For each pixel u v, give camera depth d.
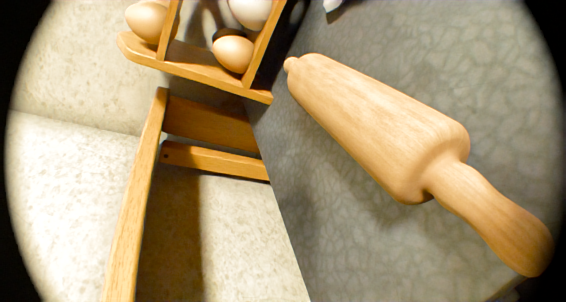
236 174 0.441
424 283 0.112
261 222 0.402
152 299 0.240
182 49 0.312
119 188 0.328
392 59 0.157
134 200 0.191
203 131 0.403
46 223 0.240
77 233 0.252
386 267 0.132
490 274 0.088
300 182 0.225
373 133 0.105
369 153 0.107
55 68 0.320
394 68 0.154
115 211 0.298
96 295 0.215
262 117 0.340
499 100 0.098
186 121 0.384
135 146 0.408
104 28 0.314
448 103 0.119
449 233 0.107
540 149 0.081
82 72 0.338
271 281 0.324
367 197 0.155
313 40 0.255
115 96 0.376
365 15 0.189
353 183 0.167
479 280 0.092
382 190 0.146
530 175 0.083
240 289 0.295
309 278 0.188
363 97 0.119
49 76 0.323
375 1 0.181
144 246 0.282
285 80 0.297
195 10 0.339
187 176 0.410
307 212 0.207
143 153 0.237
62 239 0.237
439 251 0.109
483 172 0.100
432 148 0.088
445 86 0.122
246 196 0.436
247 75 0.290
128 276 0.144
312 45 0.255
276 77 0.324
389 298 0.126
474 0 0.112
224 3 0.345
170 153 0.377
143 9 0.228
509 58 0.095
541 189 0.079
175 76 0.388
